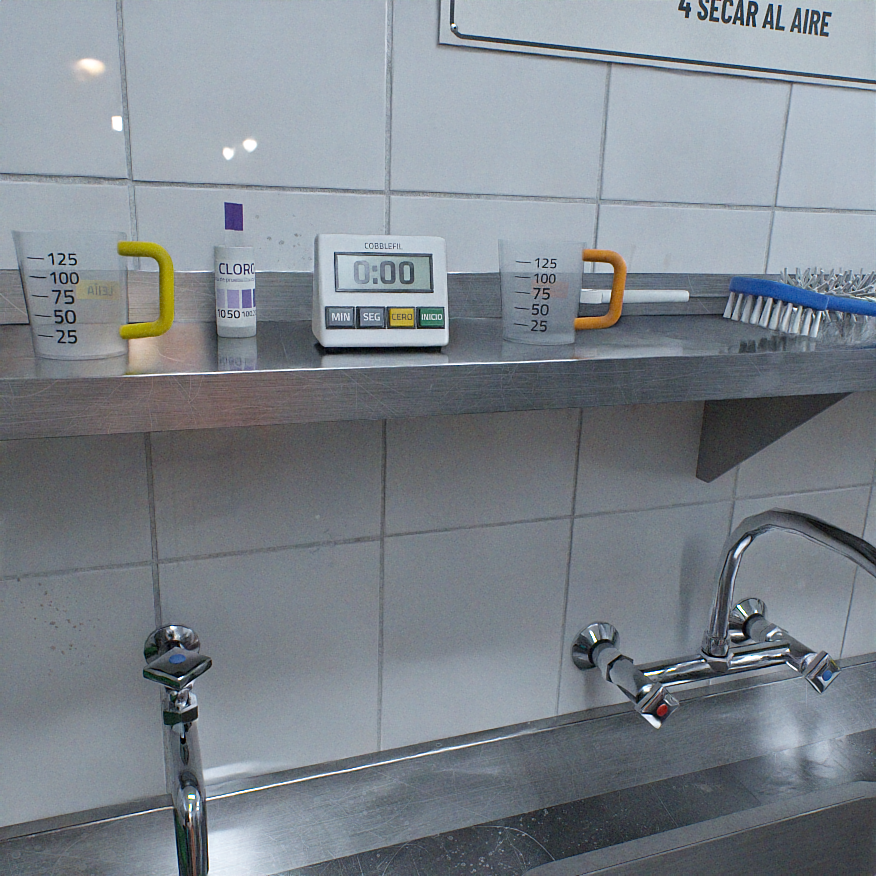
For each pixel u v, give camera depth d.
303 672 0.775
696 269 0.808
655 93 0.744
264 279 0.662
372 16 0.644
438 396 0.513
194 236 0.641
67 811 0.731
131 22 0.589
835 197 0.843
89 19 0.580
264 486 0.714
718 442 0.835
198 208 0.637
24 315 0.609
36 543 0.661
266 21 0.619
